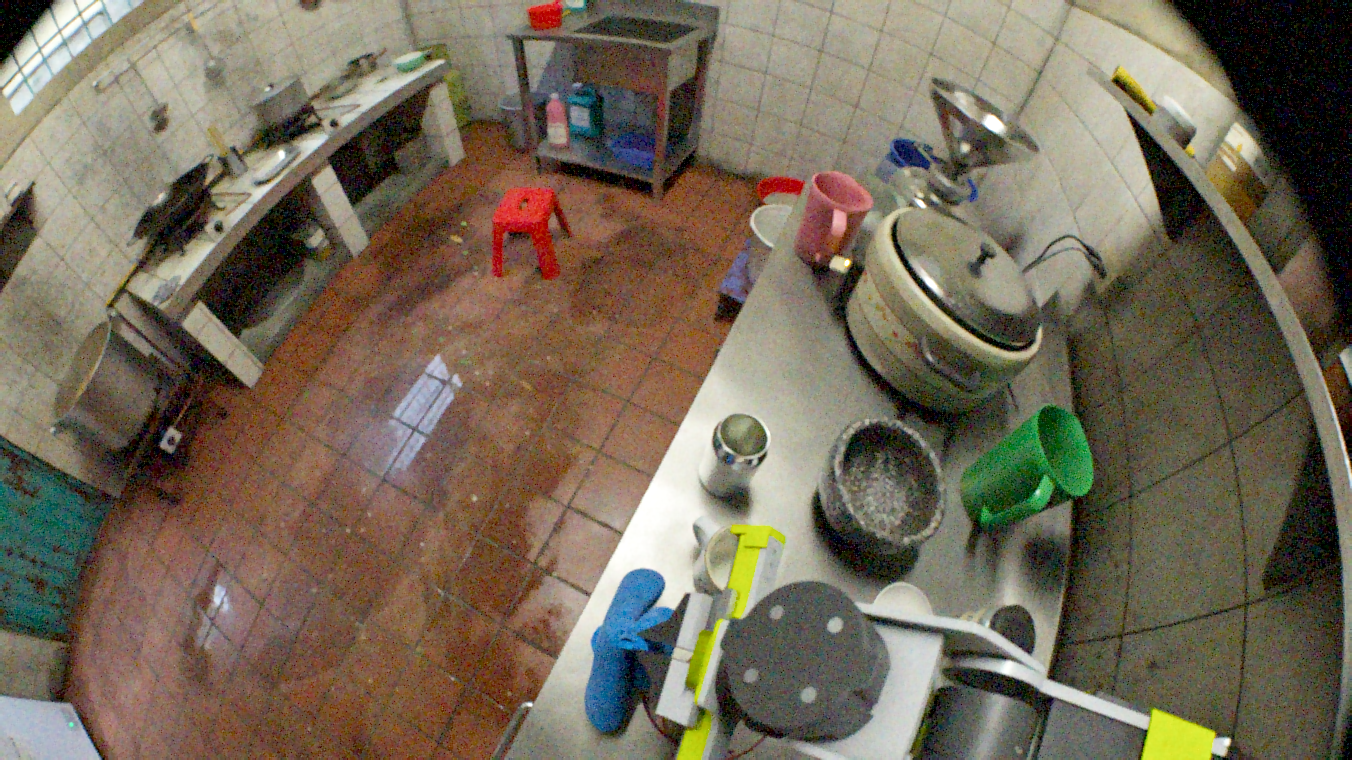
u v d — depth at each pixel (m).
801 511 0.589
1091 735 0.129
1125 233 0.386
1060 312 0.604
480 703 1.283
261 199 1.136
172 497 1.424
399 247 1.785
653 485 0.600
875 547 0.491
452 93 1.738
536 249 1.564
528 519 1.429
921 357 0.493
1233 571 0.170
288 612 1.353
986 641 0.152
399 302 1.683
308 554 1.406
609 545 1.403
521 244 1.753
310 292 1.671
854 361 0.653
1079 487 0.420
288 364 1.627
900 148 1.250
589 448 1.488
